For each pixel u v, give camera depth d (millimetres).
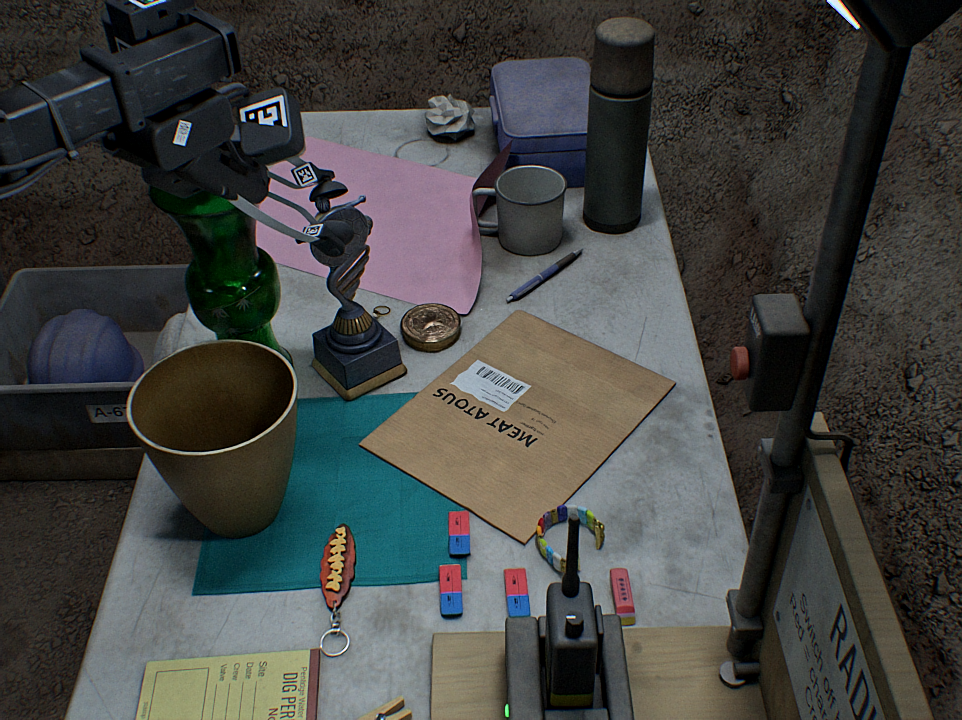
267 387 1022
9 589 1900
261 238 1396
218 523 991
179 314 2116
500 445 1107
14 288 2129
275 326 1266
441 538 1023
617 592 959
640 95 1266
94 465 2055
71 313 2103
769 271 2125
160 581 995
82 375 2030
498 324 1260
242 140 880
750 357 684
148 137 772
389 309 1280
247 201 934
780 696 817
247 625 957
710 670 893
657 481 1073
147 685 907
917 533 1535
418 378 1193
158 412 995
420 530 1031
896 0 412
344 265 1106
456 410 1146
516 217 1320
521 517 1036
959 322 1602
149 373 975
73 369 2027
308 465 1097
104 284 2184
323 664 926
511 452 1100
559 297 1295
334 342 1155
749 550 821
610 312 1272
